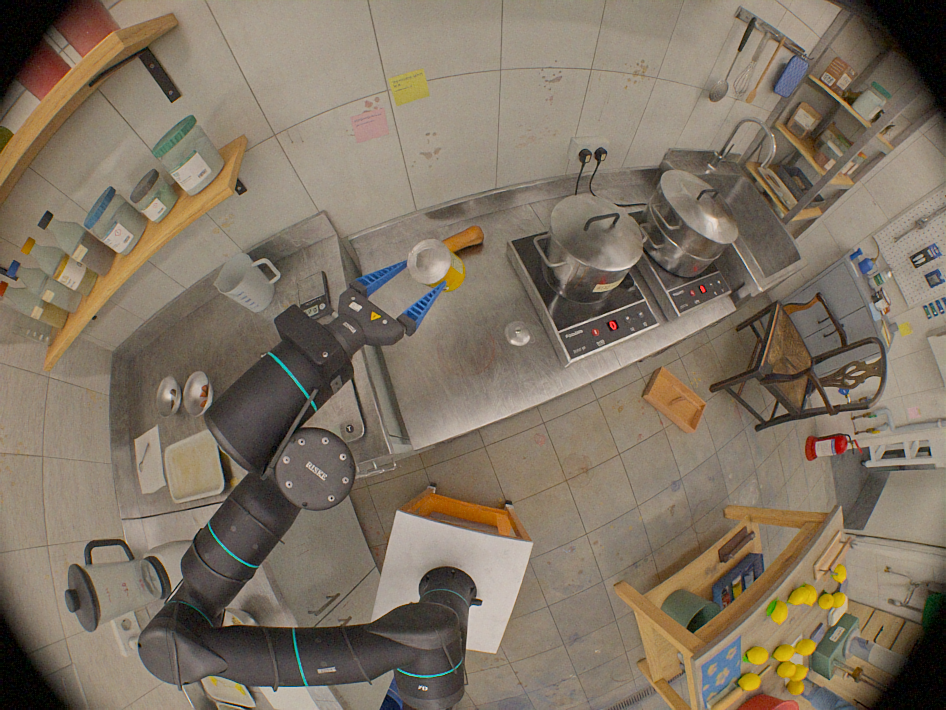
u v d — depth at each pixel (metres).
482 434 1.438
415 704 0.270
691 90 0.546
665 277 0.778
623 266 0.597
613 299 0.759
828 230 0.880
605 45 0.421
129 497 0.515
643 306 0.753
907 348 0.493
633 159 0.861
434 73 0.452
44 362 0.276
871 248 0.609
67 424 0.353
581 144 0.713
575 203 0.646
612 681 0.951
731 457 1.322
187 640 0.153
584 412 1.450
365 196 0.717
